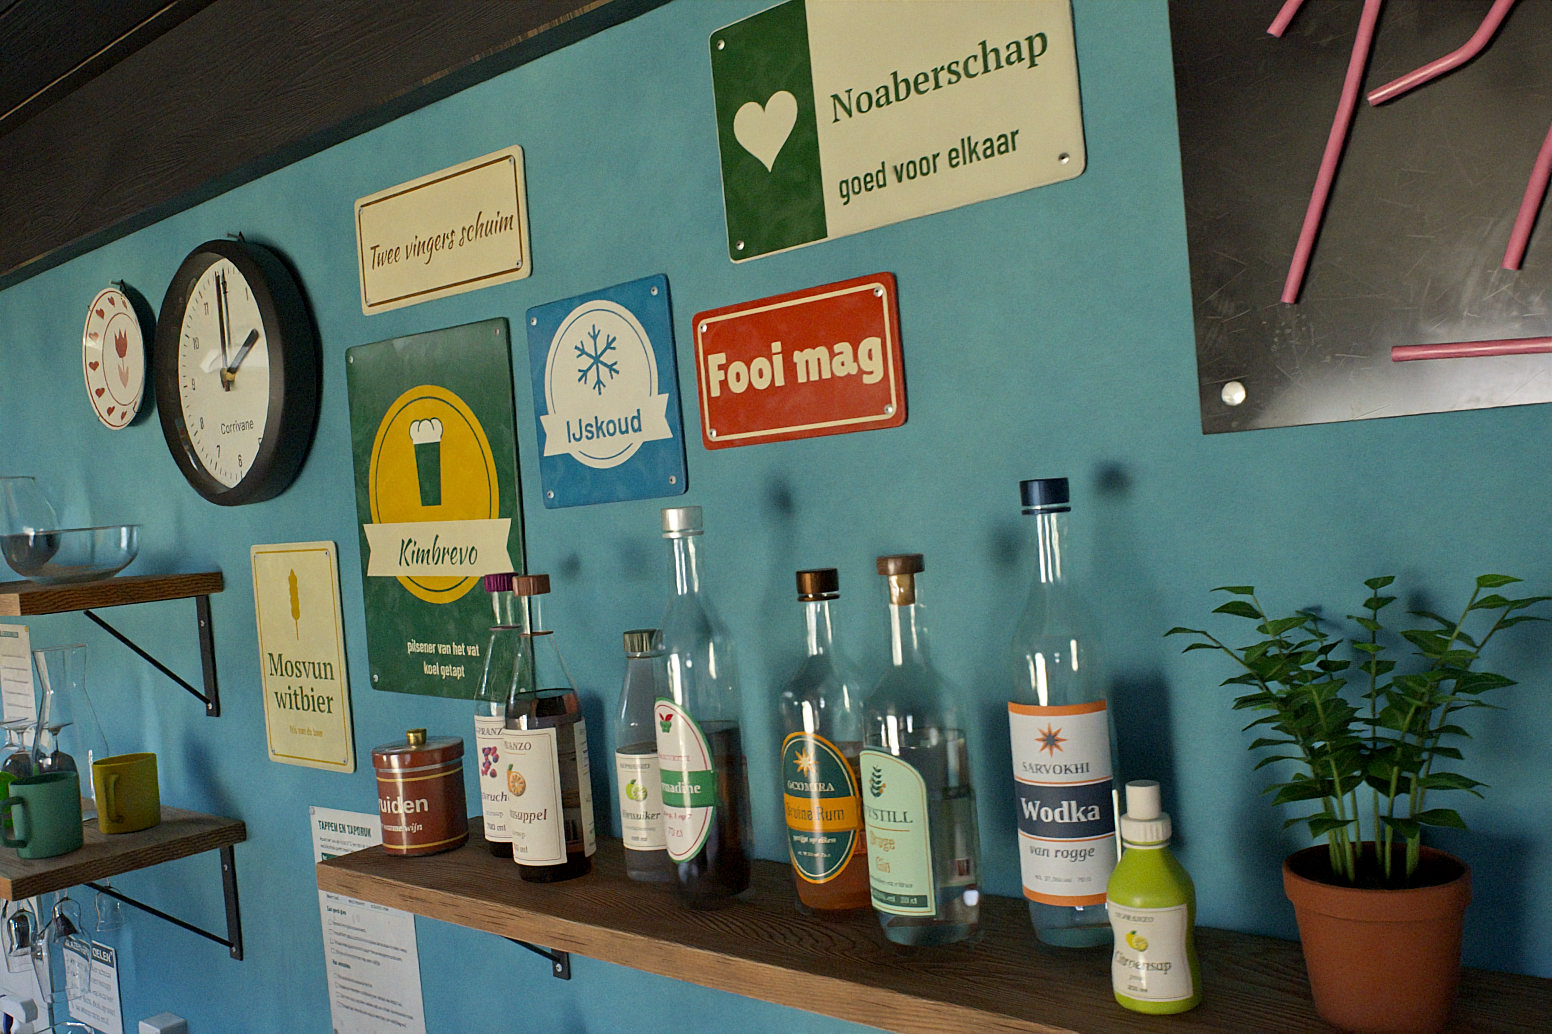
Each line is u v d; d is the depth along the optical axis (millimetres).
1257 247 854
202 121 1659
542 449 1346
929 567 1060
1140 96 919
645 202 1236
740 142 1149
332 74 1466
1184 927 786
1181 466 919
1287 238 841
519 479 1382
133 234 1911
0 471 2300
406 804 1302
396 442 1510
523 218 1341
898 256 1058
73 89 1895
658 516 1253
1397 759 718
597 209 1278
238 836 1803
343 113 1457
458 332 1422
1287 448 871
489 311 1395
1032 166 970
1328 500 856
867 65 1057
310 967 1730
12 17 1619
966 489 1032
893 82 1043
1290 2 819
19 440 2235
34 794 1673
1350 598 851
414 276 1467
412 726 1539
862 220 1071
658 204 1225
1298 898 751
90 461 2057
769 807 1188
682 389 1222
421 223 1452
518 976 1443
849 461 1104
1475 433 797
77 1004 2236
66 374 2093
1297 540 871
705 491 1212
